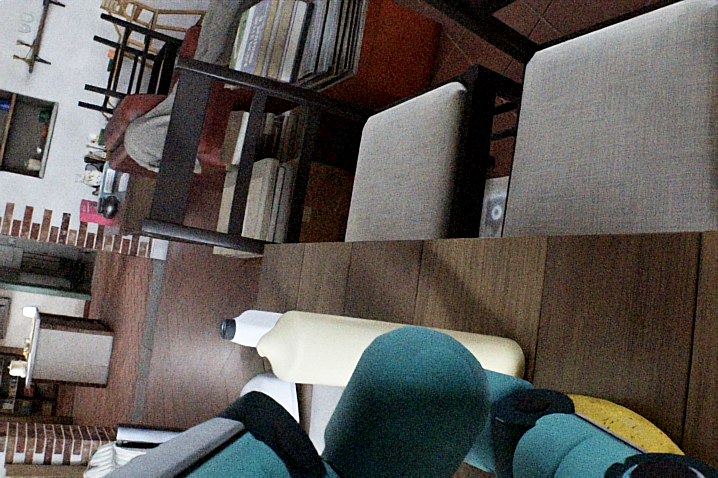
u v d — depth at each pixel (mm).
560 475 96
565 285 467
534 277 498
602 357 425
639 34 786
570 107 869
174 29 5053
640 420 367
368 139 1392
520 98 1018
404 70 1996
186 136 1302
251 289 3178
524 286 506
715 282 361
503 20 1773
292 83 1903
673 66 729
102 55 4855
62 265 12537
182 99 1299
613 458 91
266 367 942
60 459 4581
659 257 399
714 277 362
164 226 1256
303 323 388
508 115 1686
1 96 4653
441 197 1126
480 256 561
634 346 404
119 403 5940
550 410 113
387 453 81
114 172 3408
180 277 4542
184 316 4254
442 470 84
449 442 80
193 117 1308
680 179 695
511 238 530
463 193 1117
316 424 761
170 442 58
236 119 2184
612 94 805
